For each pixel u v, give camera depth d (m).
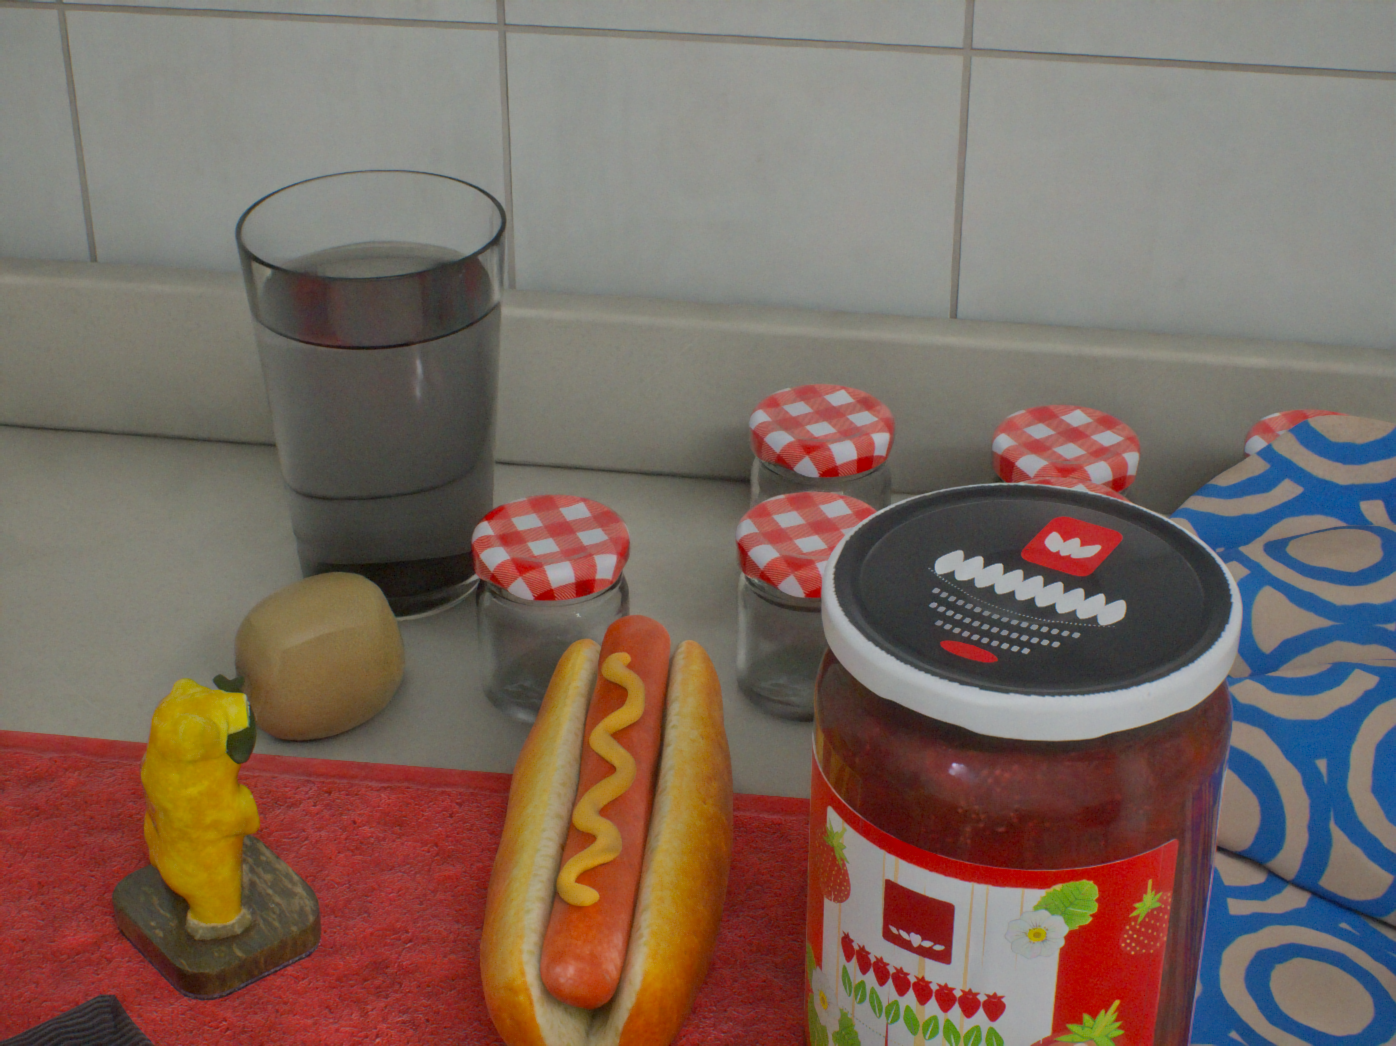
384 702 0.719
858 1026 0.532
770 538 0.714
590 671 0.672
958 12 0.778
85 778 0.701
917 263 0.824
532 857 0.600
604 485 0.851
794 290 0.836
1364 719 0.643
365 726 0.730
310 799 0.693
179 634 0.772
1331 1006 0.612
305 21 0.813
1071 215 0.807
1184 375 0.806
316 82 0.824
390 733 0.727
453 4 0.803
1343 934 0.636
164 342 0.858
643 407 0.842
